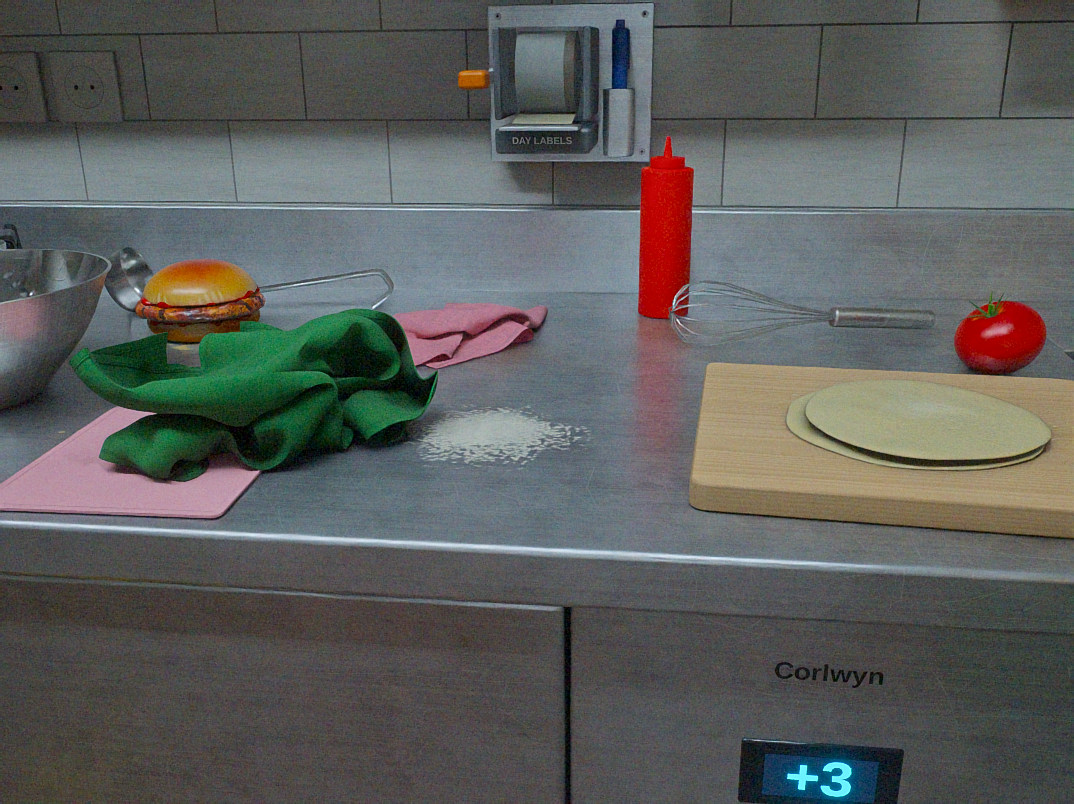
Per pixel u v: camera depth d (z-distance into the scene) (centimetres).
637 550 58.4
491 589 60.0
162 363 75.8
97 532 62.2
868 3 108.0
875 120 111.9
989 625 56.6
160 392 65.6
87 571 63.3
